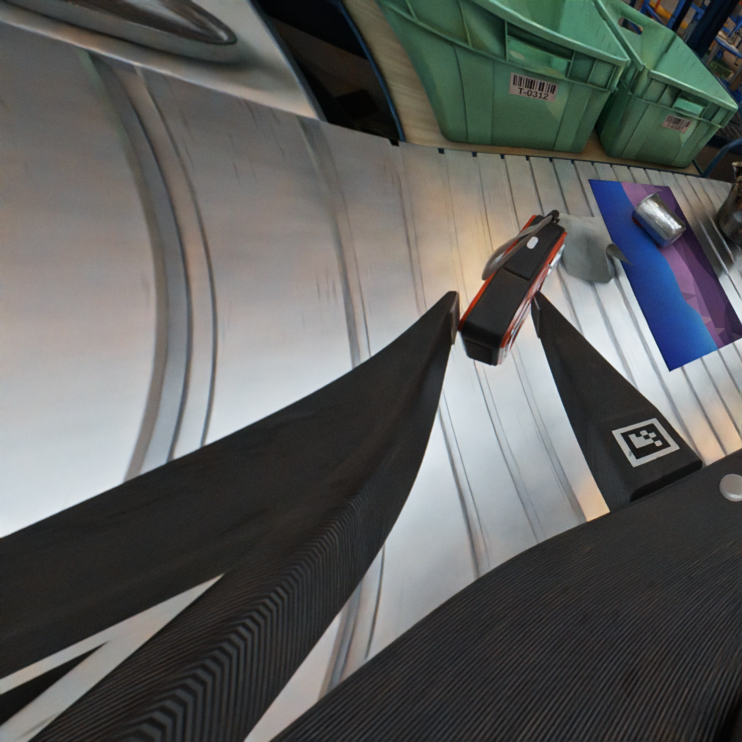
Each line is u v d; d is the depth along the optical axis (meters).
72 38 0.365
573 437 0.353
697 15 2.885
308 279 0.260
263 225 0.266
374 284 0.282
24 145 0.248
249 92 0.401
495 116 0.519
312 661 0.196
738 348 0.638
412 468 0.051
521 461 0.299
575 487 0.322
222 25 0.403
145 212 0.248
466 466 0.262
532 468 0.303
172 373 0.218
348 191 0.309
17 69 0.268
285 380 0.228
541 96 0.536
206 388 0.222
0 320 0.212
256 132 0.300
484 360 0.131
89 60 0.285
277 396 0.224
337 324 0.254
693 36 1.113
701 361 0.569
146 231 0.243
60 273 0.224
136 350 0.217
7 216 0.231
